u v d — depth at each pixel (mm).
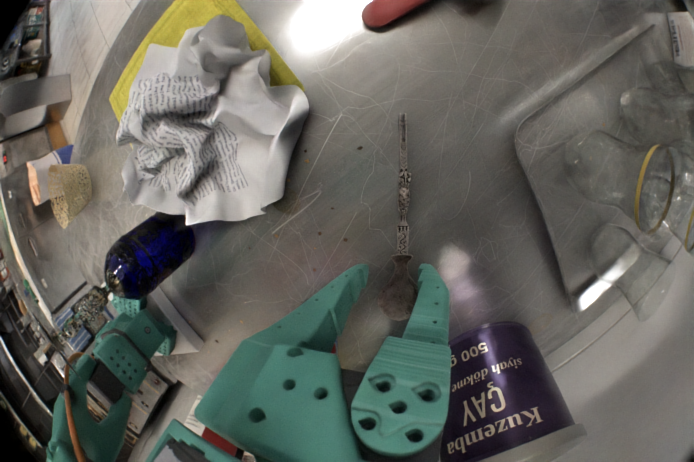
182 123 136
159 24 113
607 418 119
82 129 147
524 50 121
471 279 194
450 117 147
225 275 206
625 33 86
